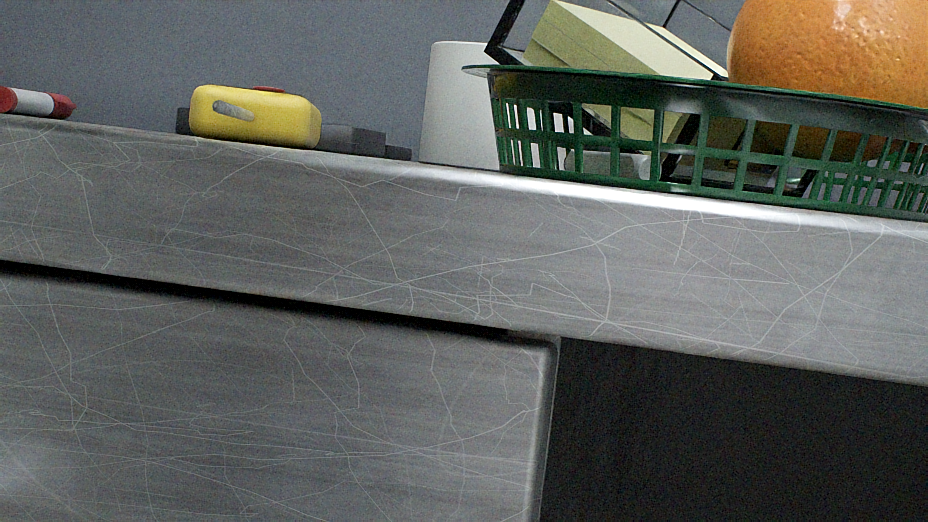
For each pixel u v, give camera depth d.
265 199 0.410
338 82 1.157
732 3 1.099
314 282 0.409
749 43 0.505
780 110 0.463
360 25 1.152
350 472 0.421
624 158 0.517
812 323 0.384
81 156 0.420
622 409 0.663
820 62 0.488
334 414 0.421
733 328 0.388
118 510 0.435
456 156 0.735
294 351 0.423
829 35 0.487
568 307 0.396
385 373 0.418
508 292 0.399
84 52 1.196
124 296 0.432
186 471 0.430
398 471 0.419
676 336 0.391
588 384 0.512
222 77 1.175
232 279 0.413
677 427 1.118
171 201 0.416
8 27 1.208
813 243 0.383
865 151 0.507
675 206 0.390
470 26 1.136
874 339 0.381
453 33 1.139
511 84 0.502
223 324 0.427
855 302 0.382
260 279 0.412
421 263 0.403
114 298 0.433
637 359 0.712
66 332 0.436
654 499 1.123
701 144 0.466
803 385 1.099
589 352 0.503
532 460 0.412
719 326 0.388
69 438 0.437
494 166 0.728
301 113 0.569
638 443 0.791
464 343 0.414
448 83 0.740
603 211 0.393
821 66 0.488
